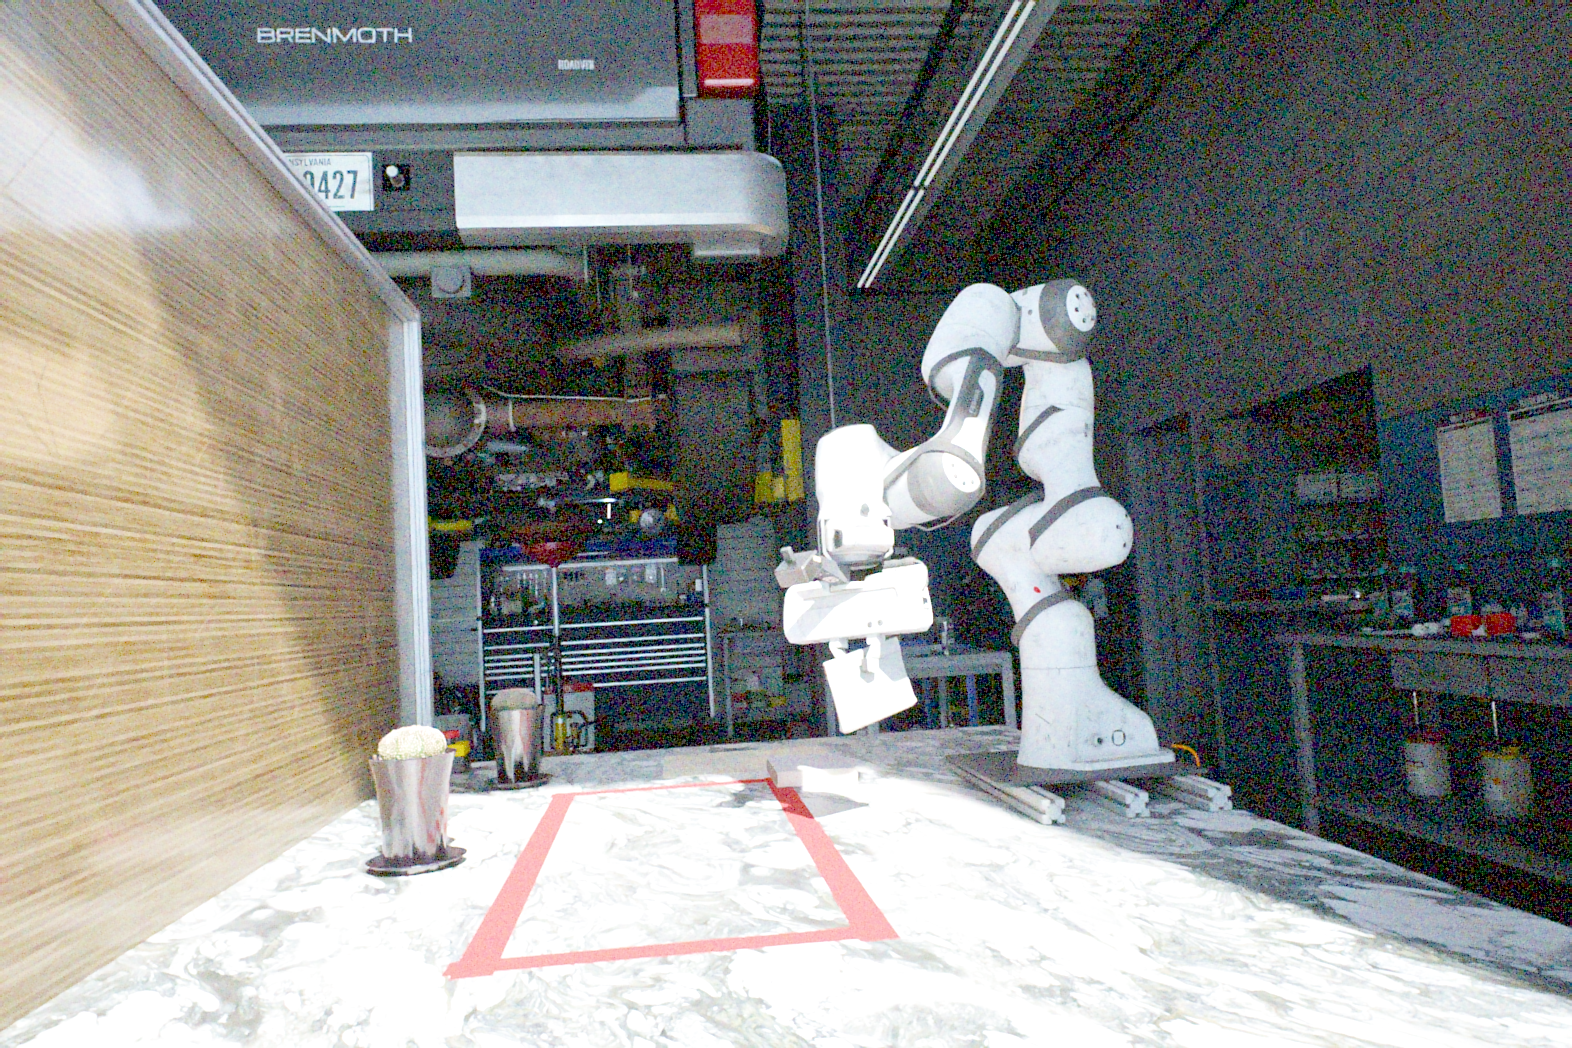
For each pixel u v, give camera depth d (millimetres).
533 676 9115
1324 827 4863
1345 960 852
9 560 910
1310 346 5325
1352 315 4988
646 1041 769
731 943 977
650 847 1388
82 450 1030
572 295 3966
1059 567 1627
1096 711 1596
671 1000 845
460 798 1857
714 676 10318
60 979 955
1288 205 5450
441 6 2628
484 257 2614
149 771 1128
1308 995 786
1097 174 7779
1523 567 4066
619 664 9210
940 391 1566
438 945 1025
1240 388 5984
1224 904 1012
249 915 1177
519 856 1381
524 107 2630
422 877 1301
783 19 6626
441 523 6422
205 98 1327
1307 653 5478
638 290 3091
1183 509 7431
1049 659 1612
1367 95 4814
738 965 917
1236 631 6078
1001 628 10662
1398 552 4753
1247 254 5849
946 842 1322
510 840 1484
